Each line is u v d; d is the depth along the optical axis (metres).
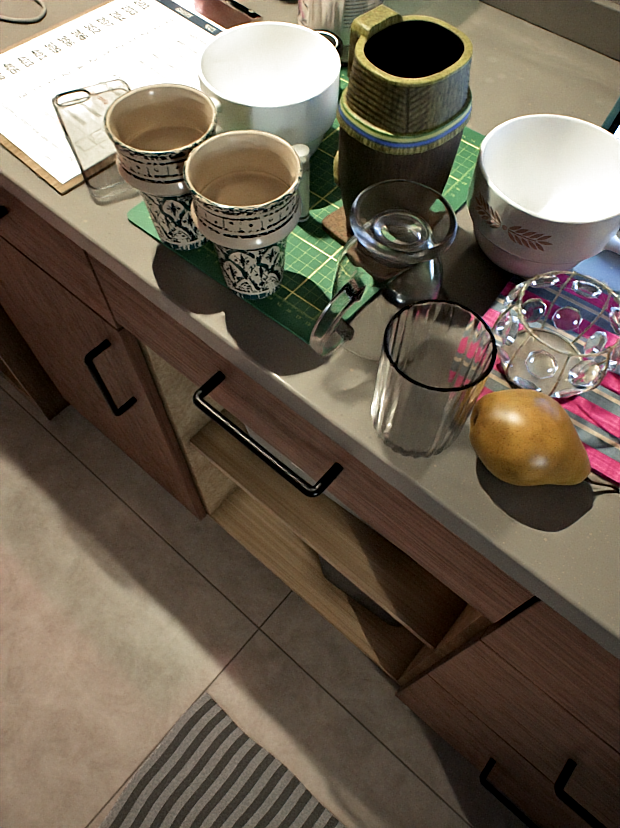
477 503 0.414
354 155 0.436
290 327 0.479
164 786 1.111
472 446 0.404
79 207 0.545
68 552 1.324
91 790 1.112
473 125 0.608
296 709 1.182
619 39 0.648
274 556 1.222
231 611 1.269
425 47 0.431
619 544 0.401
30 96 0.613
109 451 1.443
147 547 1.332
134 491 1.395
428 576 0.880
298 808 1.095
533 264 0.470
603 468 0.423
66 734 1.155
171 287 0.502
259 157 0.437
